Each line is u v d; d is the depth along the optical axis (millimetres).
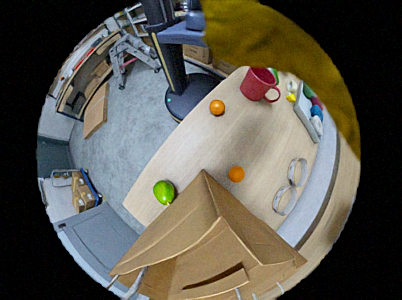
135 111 1156
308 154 272
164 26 205
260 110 282
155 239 72
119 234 817
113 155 1128
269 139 277
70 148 1152
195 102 888
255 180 271
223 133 279
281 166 272
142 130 1140
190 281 89
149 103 1158
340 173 90
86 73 729
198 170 274
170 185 240
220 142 278
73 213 513
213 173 273
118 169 1118
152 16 113
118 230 853
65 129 928
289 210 237
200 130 280
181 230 53
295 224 201
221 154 276
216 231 206
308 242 88
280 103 283
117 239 720
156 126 1139
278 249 53
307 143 274
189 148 277
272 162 273
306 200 222
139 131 1139
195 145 278
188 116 282
